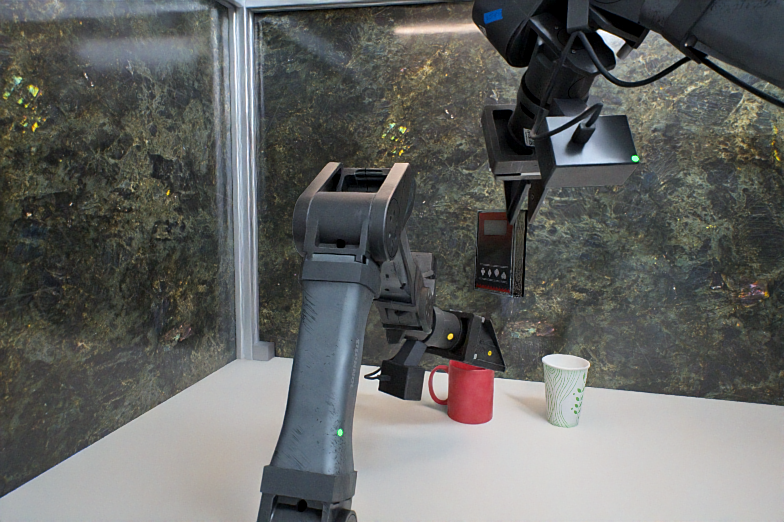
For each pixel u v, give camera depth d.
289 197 1.264
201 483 0.768
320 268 0.480
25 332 0.751
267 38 1.227
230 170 1.238
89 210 0.848
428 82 1.158
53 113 0.777
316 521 0.425
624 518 0.705
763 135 1.031
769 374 1.081
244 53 1.202
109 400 0.910
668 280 1.100
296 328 1.302
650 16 0.395
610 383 1.152
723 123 1.043
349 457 0.462
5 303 0.720
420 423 0.971
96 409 0.883
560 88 0.462
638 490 0.771
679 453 0.881
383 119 1.190
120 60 0.896
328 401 0.451
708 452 0.886
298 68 1.219
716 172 1.056
